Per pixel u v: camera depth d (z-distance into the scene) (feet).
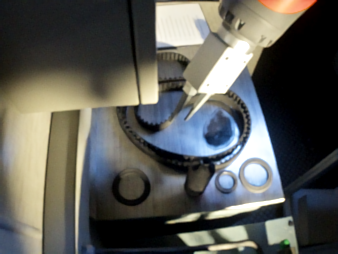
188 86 1.354
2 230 0.707
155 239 2.202
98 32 0.633
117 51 0.699
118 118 2.163
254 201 1.942
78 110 1.291
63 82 0.786
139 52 0.711
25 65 0.697
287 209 4.158
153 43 0.686
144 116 2.285
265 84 5.996
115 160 2.093
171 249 1.211
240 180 2.017
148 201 1.943
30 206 0.943
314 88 5.969
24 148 0.952
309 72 6.212
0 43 0.607
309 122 5.504
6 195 0.771
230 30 1.155
